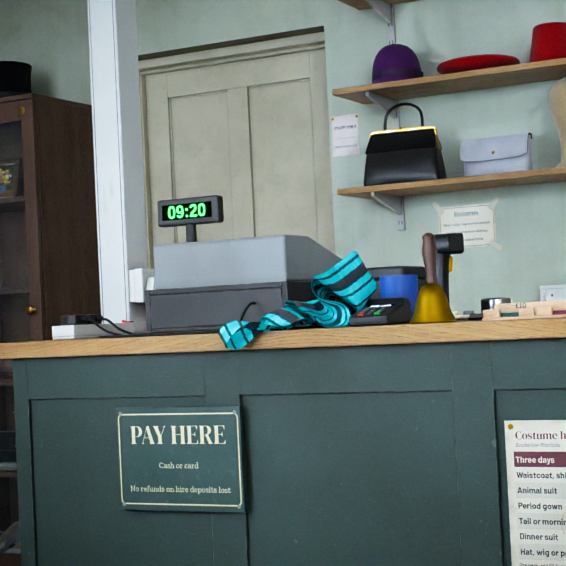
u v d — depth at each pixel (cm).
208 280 270.1
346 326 252.7
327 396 239.9
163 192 502.8
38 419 269.4
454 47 433.1
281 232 481.4
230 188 491.1
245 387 246.7
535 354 221.6
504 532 224.7
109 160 317.5
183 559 253.7
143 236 322.1
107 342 258.1
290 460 243.3
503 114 425.5
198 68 495.9
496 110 426.6
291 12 460.3
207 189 495.6
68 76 503.5
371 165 425.1
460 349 227.5
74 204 479.5
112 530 261.1
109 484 261.5
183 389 252.9
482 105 428.7
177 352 251.3
